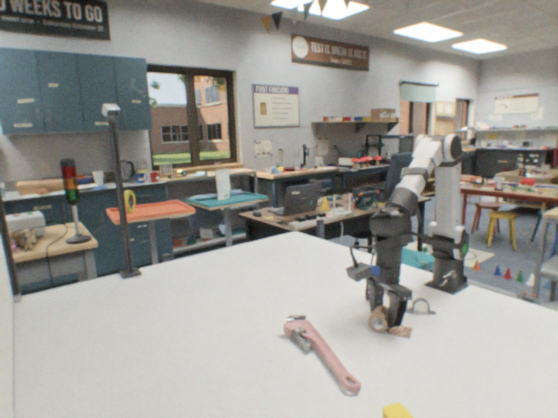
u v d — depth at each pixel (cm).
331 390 61.7
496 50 724.7
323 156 564.8
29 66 298.7
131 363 70.8
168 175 391.3
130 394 62.0
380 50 610.0
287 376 65.8
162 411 57.9
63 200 308.1
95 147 368.7
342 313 88.2
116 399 60.9
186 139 432.5
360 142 612.0
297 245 143.2
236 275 114.7
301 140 533.4
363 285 103.8
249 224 278.5
